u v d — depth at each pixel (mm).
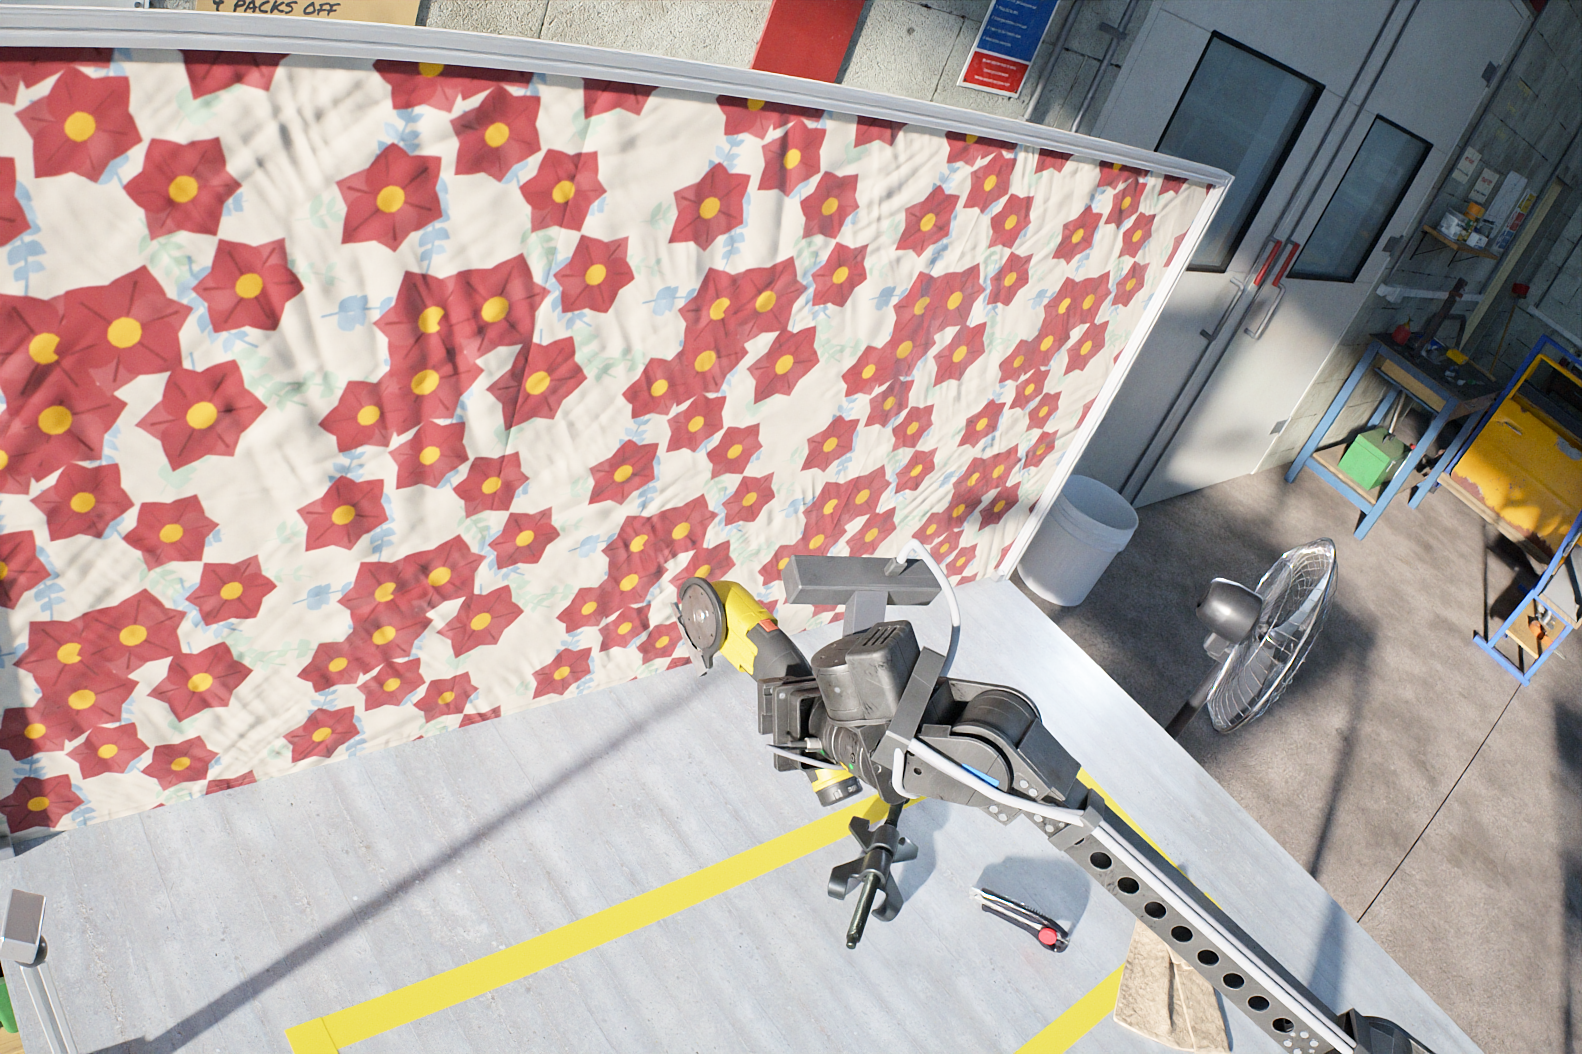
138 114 634
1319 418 5462
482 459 1046
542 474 1112
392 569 1065
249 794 1122
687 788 1361
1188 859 1560
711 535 1370
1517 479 5823
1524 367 5840
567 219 921
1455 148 4253
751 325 1157
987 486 1754
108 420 763
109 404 755
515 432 1050
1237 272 3533
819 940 1239
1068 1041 1227
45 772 931
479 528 1106
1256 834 1660
